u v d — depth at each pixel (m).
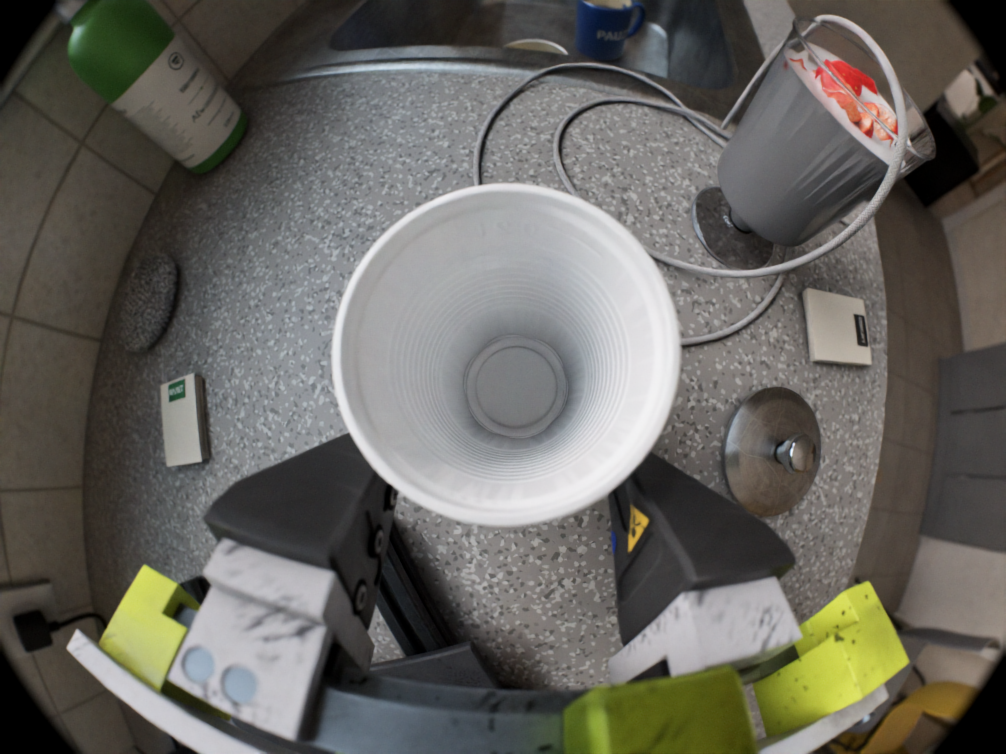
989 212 0.622
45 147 0.081
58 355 0.149
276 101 0.213
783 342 0.158
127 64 0.084
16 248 0.087
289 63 0.220
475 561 0.153
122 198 0.179
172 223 0.202
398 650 0.147
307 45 0.223
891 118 0.058
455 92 0.196
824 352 0.148
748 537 0.055
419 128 0.192
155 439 0.174
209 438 0.171
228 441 0.170
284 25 0.243
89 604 0.154
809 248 0.165
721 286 0.165
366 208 0.185
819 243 0.165
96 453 0.178
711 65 0.235
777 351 0.158
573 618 0.146
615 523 0.083
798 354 0.157
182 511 0.166
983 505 0.491
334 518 0.052
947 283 0.991
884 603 0.803
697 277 0.167
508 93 0.189
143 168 0.188
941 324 0.968
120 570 0.161
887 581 0.823
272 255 0.186
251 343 0.178
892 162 0.052
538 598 0.148
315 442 0.167
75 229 0.141
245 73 0.225
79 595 0.144
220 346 0.180
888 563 0.840
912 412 0.934
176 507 0.166
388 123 0.195
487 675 0.120
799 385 0.154
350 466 0.068
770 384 0.156
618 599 0.071
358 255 0.180
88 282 0.169
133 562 0.162
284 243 0.186
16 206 0.075
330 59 0.213
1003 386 0.498
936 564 0.654
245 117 0.206
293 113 0.207
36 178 0.085
